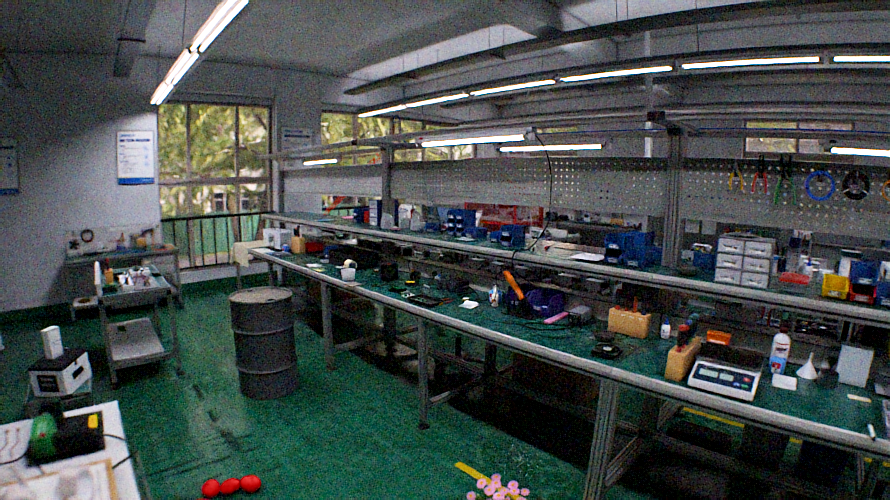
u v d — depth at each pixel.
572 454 2.345
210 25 2.476
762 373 1.529
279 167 5.363
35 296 4.153
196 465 2.099
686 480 2.005
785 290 1.523
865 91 4.592
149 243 5.136
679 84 6.492
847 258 1.514
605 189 2.292
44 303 4.238
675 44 4.278
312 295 5.285
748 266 1.598
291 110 6.337
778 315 3.096
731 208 1.790
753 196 1.709
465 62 4.881
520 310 2.393
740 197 1.754
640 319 2.005
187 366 3.367
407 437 2.553
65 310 4.431
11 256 3.908
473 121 8.291
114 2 3.081
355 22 4.377
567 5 3.802
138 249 4.748
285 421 2.661
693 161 1.897
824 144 1.663
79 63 4.171
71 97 4.183
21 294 4.025
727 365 1.460
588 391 2.928
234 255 5.116
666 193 2.018
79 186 4.423
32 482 0.776
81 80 4.230
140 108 4.818
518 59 5.839
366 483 2.100
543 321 2.308
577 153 8.439
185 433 2.394
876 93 4.476
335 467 2.220
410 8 4.023
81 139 4.359
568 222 8.088
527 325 2.245
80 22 3.324
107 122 4.553
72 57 4.094
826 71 3.649
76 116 4.268
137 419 2.467
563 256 2.320
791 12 2.484
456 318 2.365
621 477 2.098
